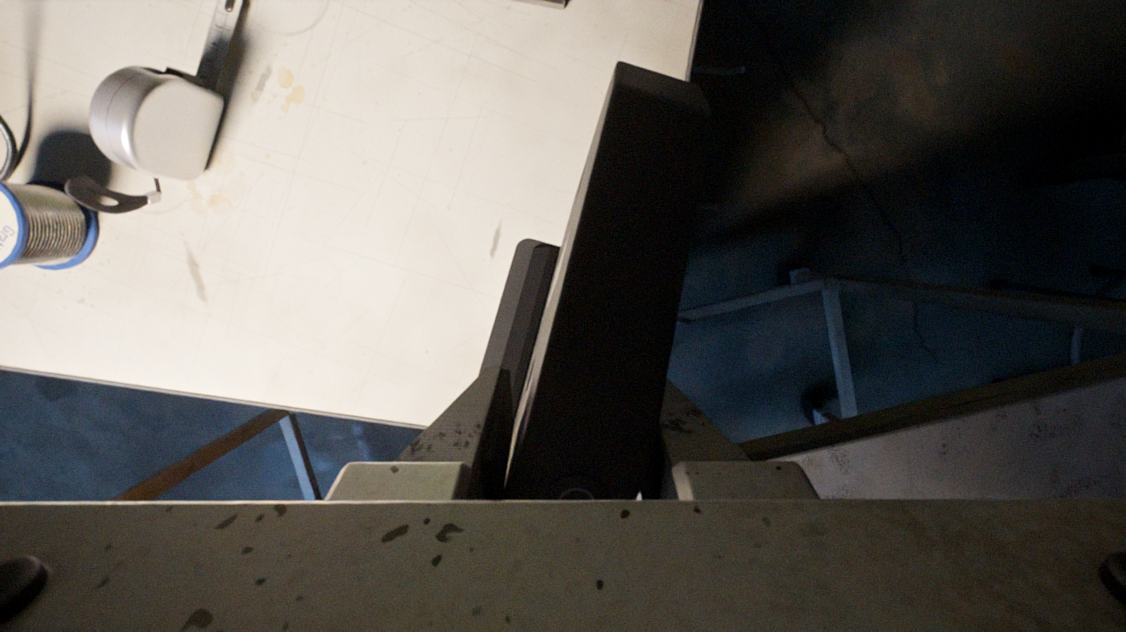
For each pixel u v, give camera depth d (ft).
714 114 3.628
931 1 3.572
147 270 0.935
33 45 0.877
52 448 3.800
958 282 3.854
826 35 3.580
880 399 3.961
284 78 0.898
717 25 3.547
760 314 3.838
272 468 3.876
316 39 0.891
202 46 0.886
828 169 3.707
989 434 1.109
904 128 3.685
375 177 0.926
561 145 0.929
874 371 3.928
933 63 3.629
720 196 3.708
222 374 0.966
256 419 2.867
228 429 3.824
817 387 3.931
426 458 0.243
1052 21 3.617
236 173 0.917
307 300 0.952
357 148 0.918
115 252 0.929
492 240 0.948
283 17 0.884
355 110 0.909
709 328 3.839
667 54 0.913
